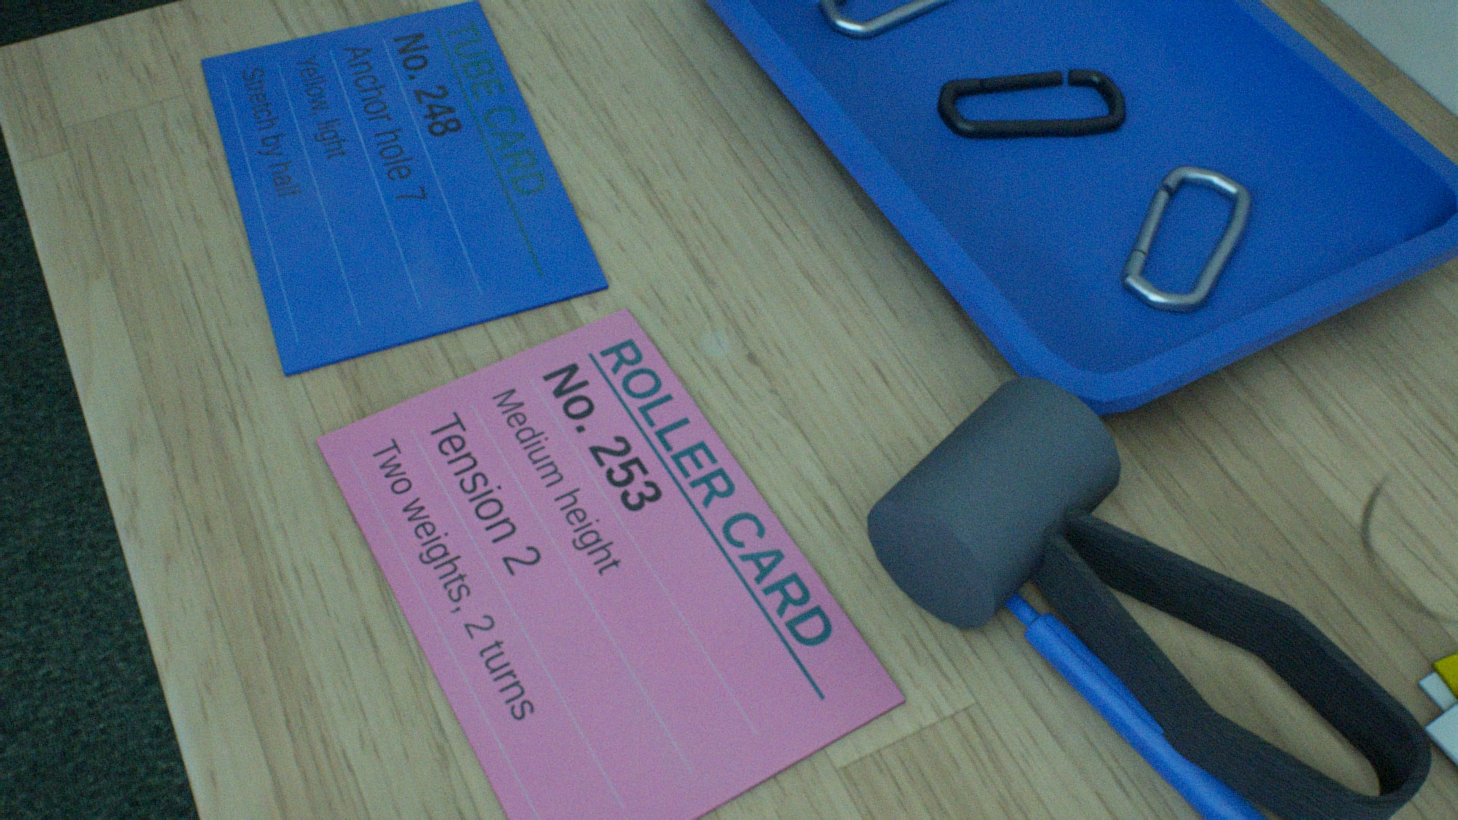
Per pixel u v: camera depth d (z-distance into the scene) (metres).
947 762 0.353
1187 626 0.378
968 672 0.368
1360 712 0.340
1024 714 0.361
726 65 0.509
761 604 0.376
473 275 0.443
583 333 0.430
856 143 0.443
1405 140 0.452
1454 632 0.379
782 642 0.369
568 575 0.379
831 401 0.420
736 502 0.395
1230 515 0.400
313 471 0.399
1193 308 0.436
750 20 0.478
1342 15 0.540
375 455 0.401
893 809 0.345
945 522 0.346
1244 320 0.404
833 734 0.354
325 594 0.376
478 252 0.449
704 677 0.363
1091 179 0.474
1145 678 0.344
